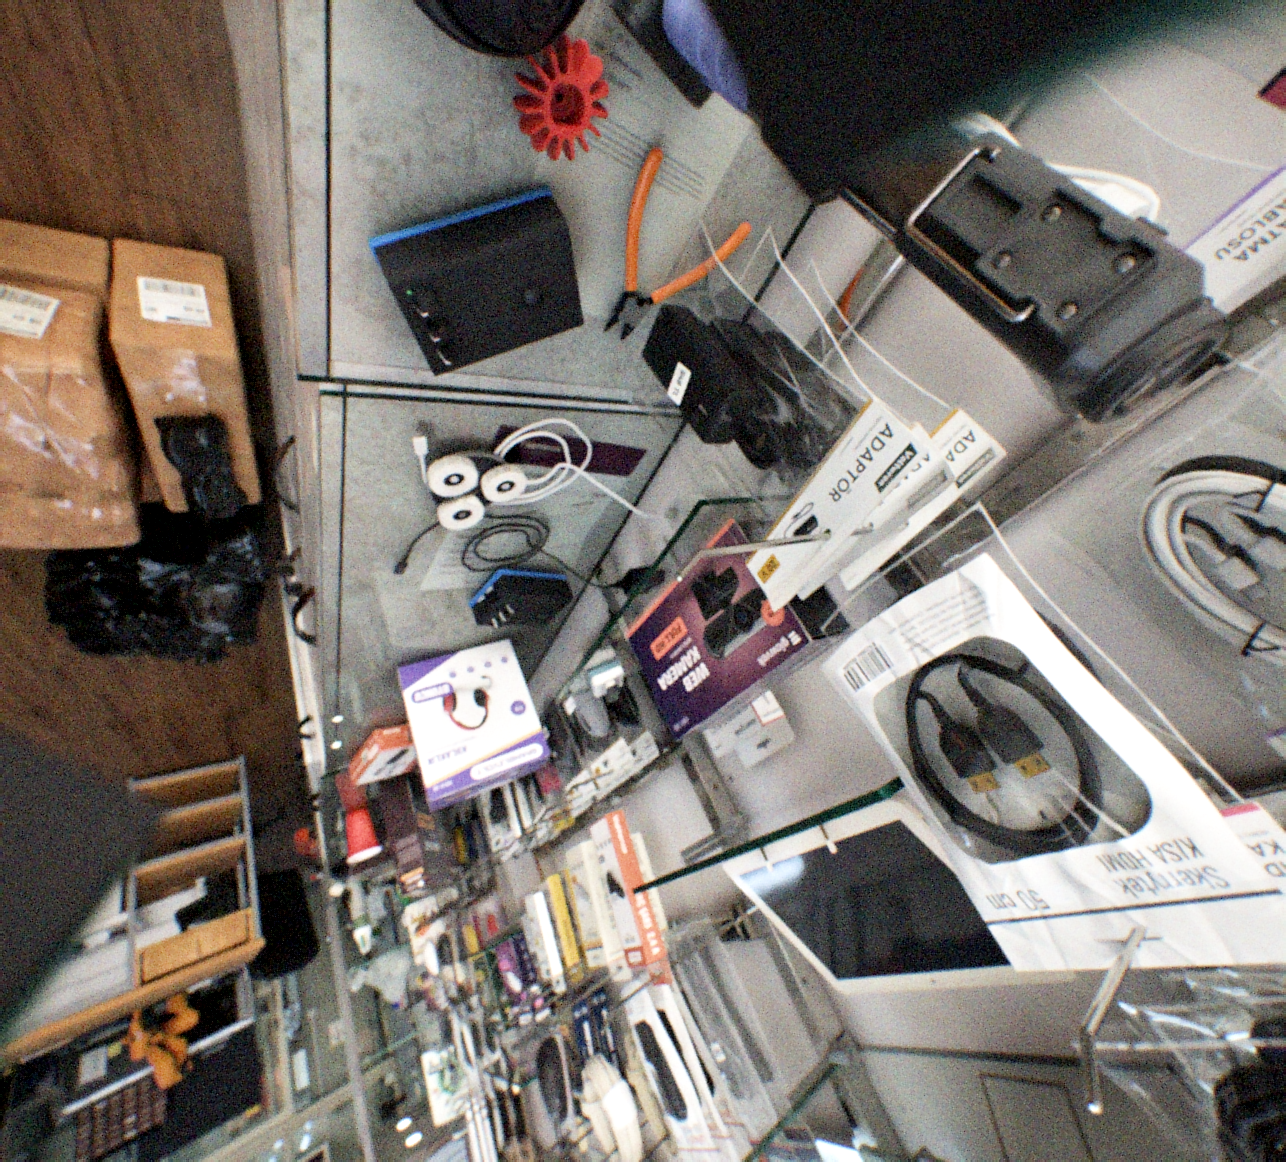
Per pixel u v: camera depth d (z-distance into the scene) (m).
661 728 0.834
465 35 0.246
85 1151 4.225
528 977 1.167
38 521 1.020
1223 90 0.303
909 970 0.459
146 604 1.471
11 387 0.832
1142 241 0.135
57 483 0.971
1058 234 0.148
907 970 0.461
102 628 1.471
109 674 2.018
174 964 2.409
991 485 0.402
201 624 1.506
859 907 0.461
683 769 0.799
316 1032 6.063
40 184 0.933
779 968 0.636
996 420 0.413
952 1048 0.501
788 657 0.429
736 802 0.710
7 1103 3.049
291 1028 6.553
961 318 0.425
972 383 0.424
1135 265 0.137
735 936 0.709
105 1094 4.324
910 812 0.388
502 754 0.821
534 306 0.381
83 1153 4.135
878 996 0.561
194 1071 4.720
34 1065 3.667
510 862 1.535
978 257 0.164
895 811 0.395
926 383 0.452
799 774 0.615
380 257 0.339
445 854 1.313
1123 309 0.141
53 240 0.961
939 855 0.390
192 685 2.296
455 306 0.363
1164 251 0.138
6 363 0.812
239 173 1.032
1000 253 0.158
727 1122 0.713
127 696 2.169
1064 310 0.146
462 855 1.664
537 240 0.351
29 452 0.906
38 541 1.056
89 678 1.990
